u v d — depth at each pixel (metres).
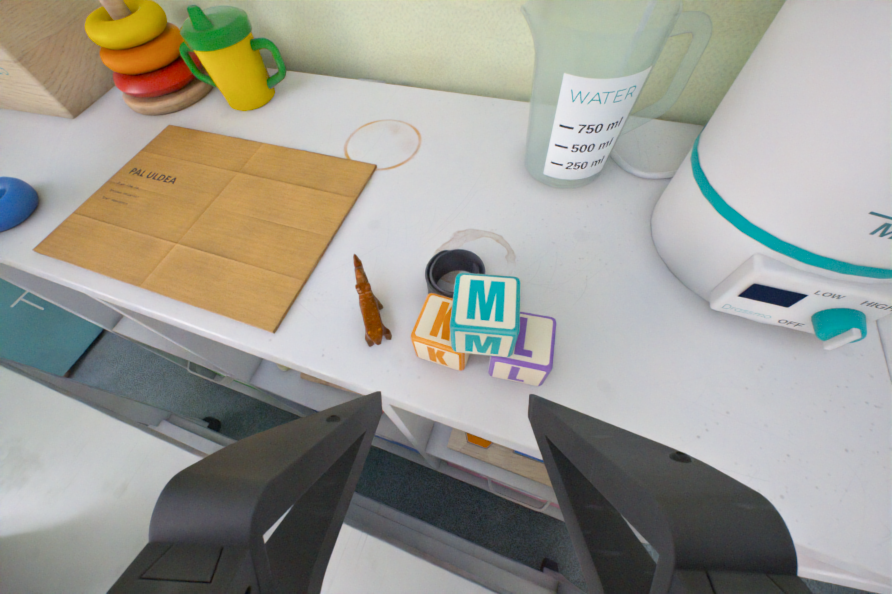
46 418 0.424
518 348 0.237
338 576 0.326
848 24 0.158
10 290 0.935
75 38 0.477
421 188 0.375
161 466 0.386
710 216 0.249
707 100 0.388
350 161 0.398
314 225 0.355
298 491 0.080
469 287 0.217
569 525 0.102
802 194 0.197
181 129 0.455
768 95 0.197
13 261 0.369
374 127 0.433
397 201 0.368
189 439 0.784
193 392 1.071
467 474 0.877
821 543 0.206
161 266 0.344
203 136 0.444
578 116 0.287
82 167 0.439
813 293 0.225
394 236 0.345
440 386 0.269
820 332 0.232
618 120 0.293
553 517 0.845
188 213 0.377
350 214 0.364
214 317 0.315
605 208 0.342
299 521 0.099
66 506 0.374
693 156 0.264
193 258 0.346
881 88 0.154
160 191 0.398
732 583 0.057
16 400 0.439
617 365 0.266
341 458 0.115
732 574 0.058
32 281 0.611
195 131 0.450
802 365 0.256
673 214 0.286
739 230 0.234
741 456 0.231
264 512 0.068
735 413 0.243
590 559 0.089
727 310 0.264
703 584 0.057
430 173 0.385
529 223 0.340
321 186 0.382
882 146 0.163
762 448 0.232
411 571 0.324
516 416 0.254
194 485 0.068
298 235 0.350
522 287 0.306
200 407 1.046
